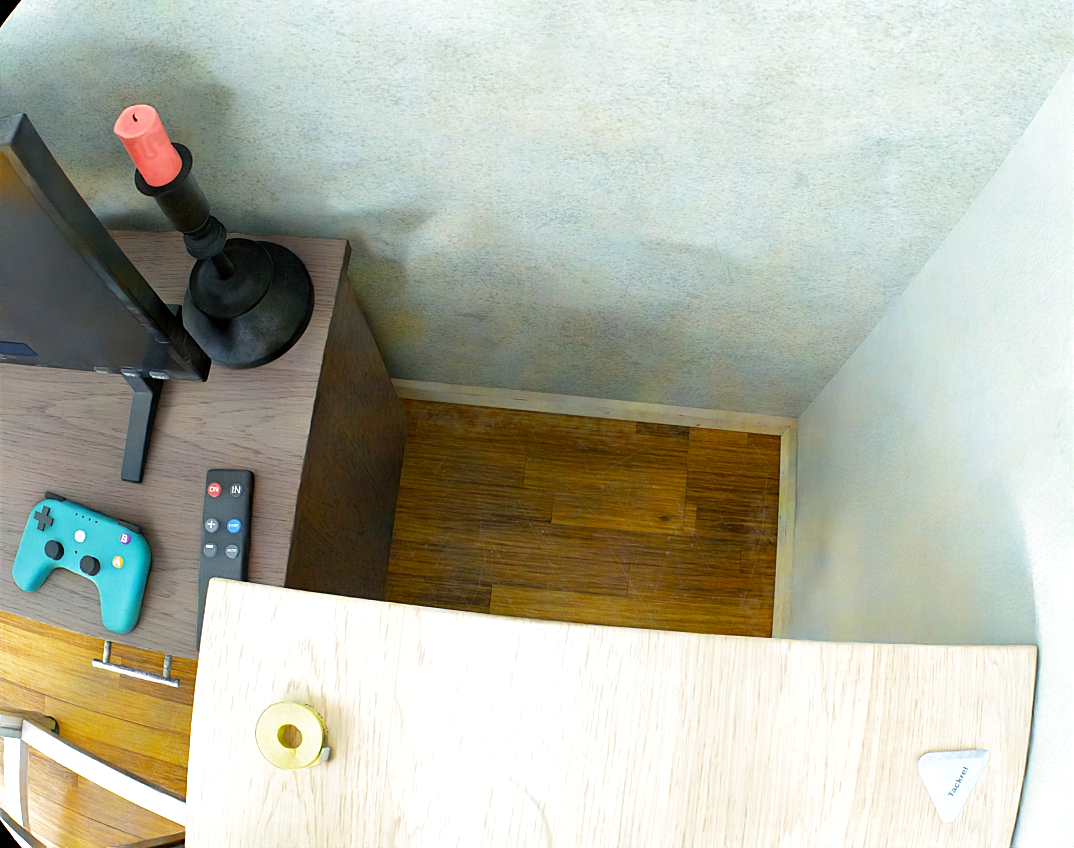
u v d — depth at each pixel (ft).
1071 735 1.503
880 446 3.060
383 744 1.657
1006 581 1.983
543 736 1.669
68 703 3.908
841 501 3.449
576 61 2.040
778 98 2.078
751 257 2.861
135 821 3.737
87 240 1.644
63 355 2.313
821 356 3.547
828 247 2.735
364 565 3.634
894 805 1.623
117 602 2.343
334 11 1.906
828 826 1.612
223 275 2.459
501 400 4.318
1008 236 2.119
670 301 3.235
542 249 2.964
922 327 2.742
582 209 2.698
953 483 2.394
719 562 4.216
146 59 2.058
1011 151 2.081
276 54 2.065
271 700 1.676
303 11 1.905
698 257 2.904
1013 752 1.649
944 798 1.605
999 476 2.101
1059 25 1.546
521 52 2.025
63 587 2.432
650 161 2.416
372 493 3.676
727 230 2.720
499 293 3.314
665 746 1.666
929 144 2.143
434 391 4.289
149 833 3.723
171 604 2.432
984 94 1.895
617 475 4.339
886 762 1.652
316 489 2.789
